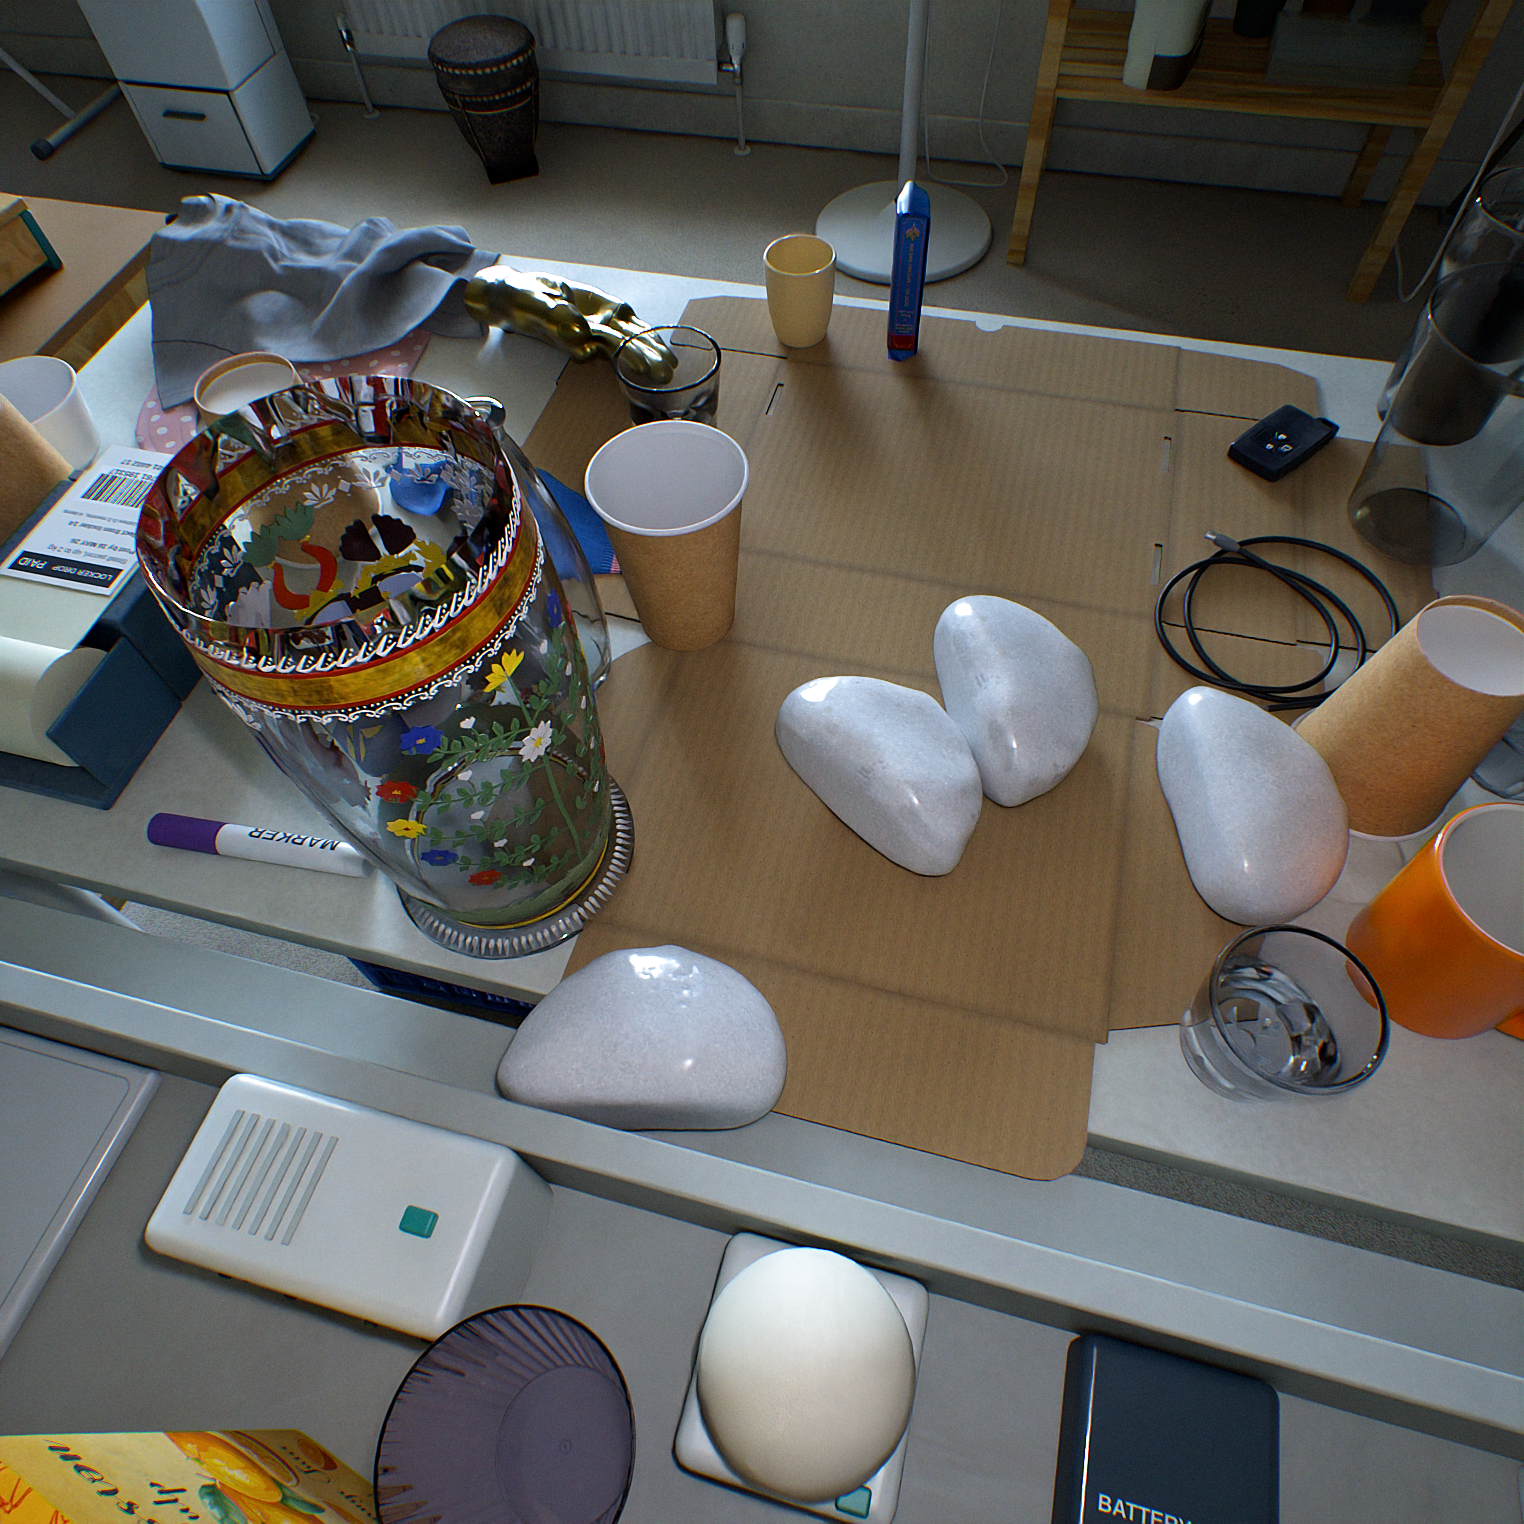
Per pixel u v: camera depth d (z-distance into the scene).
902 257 0.717
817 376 0.777
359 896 0.556
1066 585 0.654
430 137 2.503
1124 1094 0.484
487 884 0.462
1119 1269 0.382
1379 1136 0.470
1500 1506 0.395
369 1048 0.510
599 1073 0.439
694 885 0.549
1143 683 0.610
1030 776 0.527
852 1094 0.486
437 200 2.344
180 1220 0.387
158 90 2.268
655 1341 0.436
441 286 0.826
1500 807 0.452
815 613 0.649
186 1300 0.452
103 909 0.872
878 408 0.754
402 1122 0.406
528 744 0.400
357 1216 0.386
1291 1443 0.408
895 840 0.521
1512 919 0.493
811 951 0.526
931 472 0.715
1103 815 0.562
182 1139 0.490
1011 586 0.655
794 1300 0.341
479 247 2.232
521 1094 0.444
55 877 0.586
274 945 1.352
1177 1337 0.371
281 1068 0.435
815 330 0.781
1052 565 0.664
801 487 0.712
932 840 0.507
